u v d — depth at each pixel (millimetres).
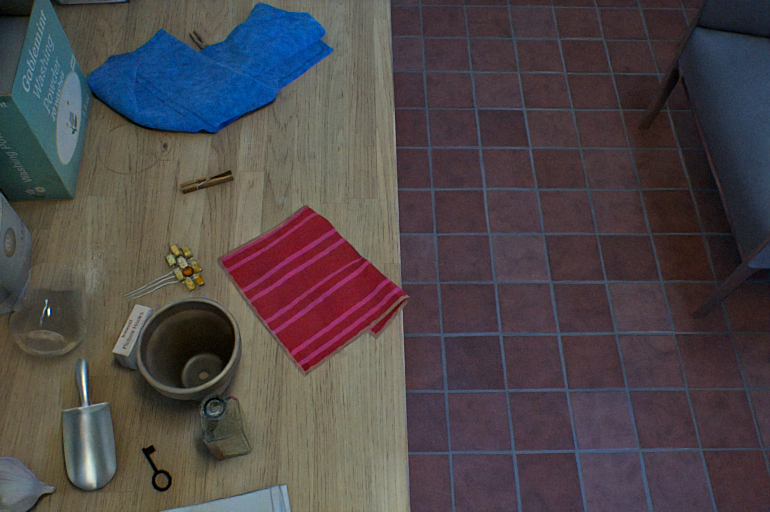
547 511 1696
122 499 802
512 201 2124
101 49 1129
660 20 2522
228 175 1021
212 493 809
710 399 1846
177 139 1049
